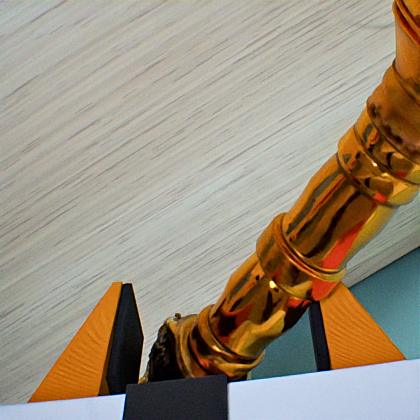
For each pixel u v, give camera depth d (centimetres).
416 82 13.0
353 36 26.8
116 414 10.7
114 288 17.8
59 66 23.3
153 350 17.9
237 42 25.2
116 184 27.5
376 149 13.8
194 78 25.5
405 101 13.3
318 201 14.6
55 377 15.0
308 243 14.9
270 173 30.1
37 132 24.6
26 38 22.2
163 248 30.8
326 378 10.9
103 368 15.1
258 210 31.3
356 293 38.2
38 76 23.2
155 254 30.8
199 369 16.5
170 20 23.6
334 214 14.5
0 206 26.2
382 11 26.5
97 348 15.7
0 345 31.2
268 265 15.2
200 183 29.0
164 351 17.0
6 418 10.7
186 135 27.1
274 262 15.1
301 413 10.4
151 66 24.6
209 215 30.4
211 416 10.4
